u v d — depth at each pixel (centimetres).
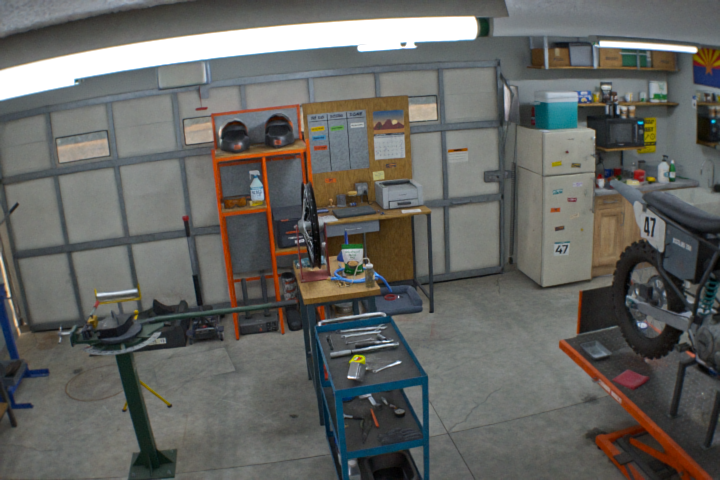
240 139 517.5
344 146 553.2
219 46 91.0
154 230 557.1
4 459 353.4
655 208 300.2
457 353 477.6
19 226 530.3
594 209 571.0
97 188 536.2
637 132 576.3
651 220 302.6
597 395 396.9
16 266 536.7
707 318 261.3
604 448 333.5
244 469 353.8
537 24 268.1
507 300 567.2
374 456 326.3
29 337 549.4
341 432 279.3
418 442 289.1
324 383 350.3
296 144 509.9
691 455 244.7
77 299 558.6
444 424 386.4
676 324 283.5
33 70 86.0
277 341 521.2
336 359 309.5
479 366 454.7
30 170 518.6
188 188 552.5
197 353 507.1
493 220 615.7
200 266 574.7
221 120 531.1
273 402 427.3
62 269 549.9
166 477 344.9
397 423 310.5
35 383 460.2
